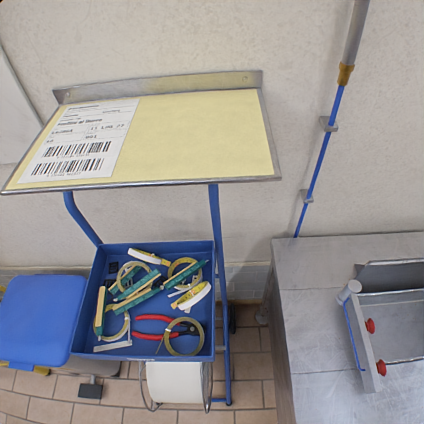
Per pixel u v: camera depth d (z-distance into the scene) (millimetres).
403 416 496
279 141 577
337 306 669
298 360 596
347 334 623
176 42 414
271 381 1169
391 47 410
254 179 330
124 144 388
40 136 422
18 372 1215
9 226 828
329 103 503
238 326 1336
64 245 923
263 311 1225
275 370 967
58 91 467
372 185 688
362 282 679
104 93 476
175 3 367
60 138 411
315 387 557
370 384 502
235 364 1225
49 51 412
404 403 513
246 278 1138
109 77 458
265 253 976
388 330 734
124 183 337
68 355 766
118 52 423
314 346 613
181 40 412
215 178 333
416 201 741
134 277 662
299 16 381
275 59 438
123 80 459
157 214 782
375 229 856
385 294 683
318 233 871
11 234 867
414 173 650
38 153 390
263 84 474
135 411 1114
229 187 692
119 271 610
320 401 539
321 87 477
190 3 368
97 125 425
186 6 371
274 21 389
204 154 363
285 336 636
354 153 602
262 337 1295
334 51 423
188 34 405
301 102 502
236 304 1398
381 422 497
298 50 424
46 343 771
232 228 844
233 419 1081
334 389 551
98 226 830
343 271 728
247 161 349
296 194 716
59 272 1091
